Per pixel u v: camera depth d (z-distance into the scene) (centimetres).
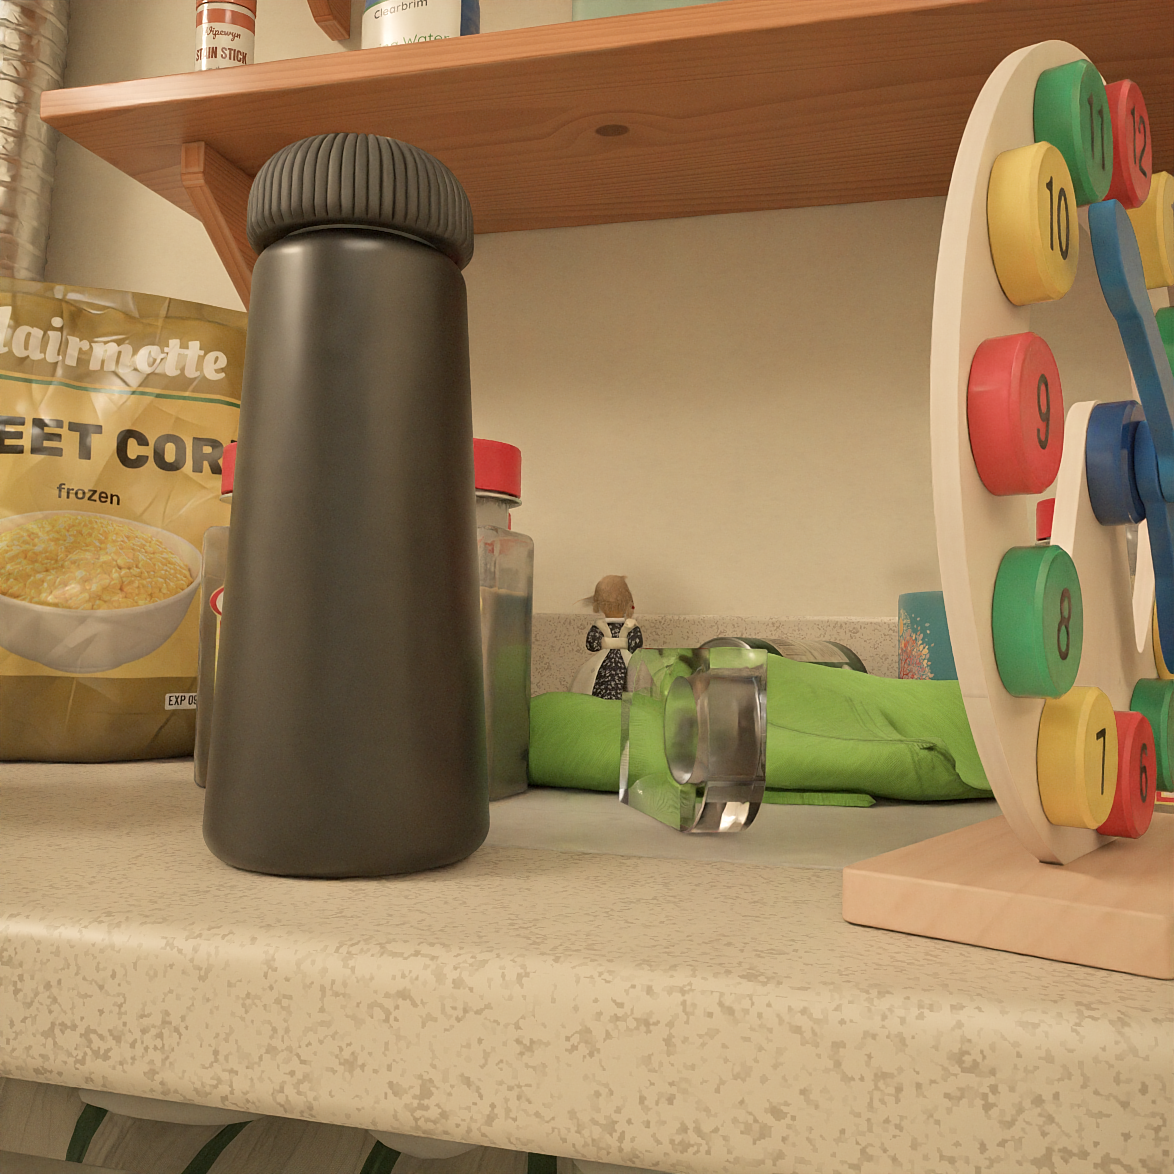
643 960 22.0
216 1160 38.4
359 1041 22.5
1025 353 21.4
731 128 71.9
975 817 42.6
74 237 101.9
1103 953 22.0
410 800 29.3
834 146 74.2
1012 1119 19.2
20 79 94.0
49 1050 24.3
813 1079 20.1
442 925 24.5
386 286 30.3
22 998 24.6
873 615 81.6
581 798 45.8
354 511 29.4
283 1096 22.9
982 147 22.7
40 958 24.5
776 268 85.0
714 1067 20.6
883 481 82.0
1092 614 28.5
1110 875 25.1
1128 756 27.4
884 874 24.9
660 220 87.6
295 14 97.3
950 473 21.5
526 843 34.7
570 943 23.2
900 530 81.5
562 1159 36.8
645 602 86.1
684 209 85.1
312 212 30.2
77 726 55.3
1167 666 30.5
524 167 78.3
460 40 65.1
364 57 66.7
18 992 24.6
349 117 71.5
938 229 82.1
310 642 29.0
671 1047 20.8
